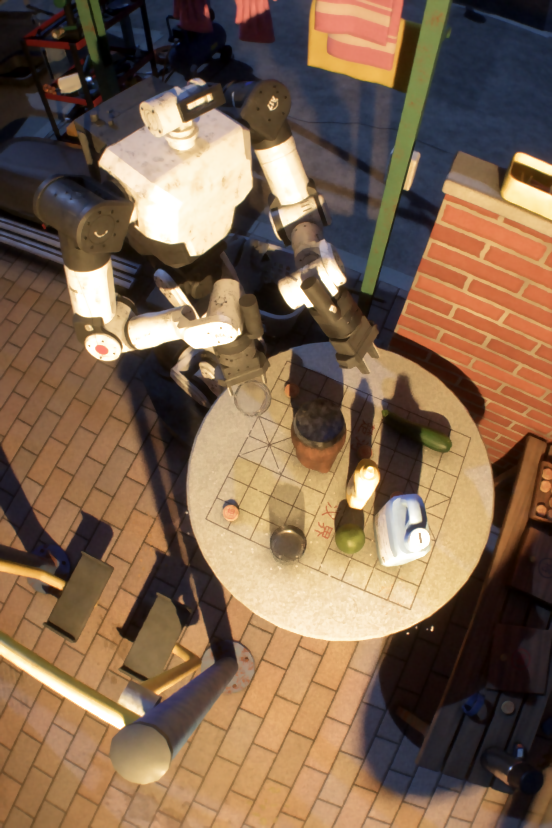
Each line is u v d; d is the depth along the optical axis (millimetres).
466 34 3494
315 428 1116
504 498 1980
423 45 875
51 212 768
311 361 1381
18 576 1796
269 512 1218
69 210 749
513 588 1408
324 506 1227
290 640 1753
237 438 1289
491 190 945
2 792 1459
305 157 2721
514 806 1501
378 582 1158
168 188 801
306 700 1668
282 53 3206
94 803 1478
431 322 1386
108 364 2166
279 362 1377
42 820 1431
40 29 2012
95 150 858
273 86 869
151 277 2354
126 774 552
